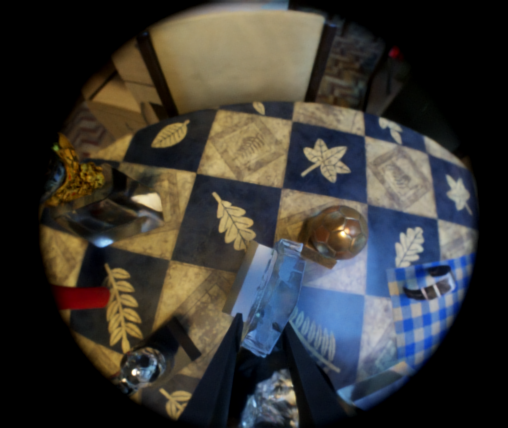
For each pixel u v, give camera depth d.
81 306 0.215
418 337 0.266
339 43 1.697
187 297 0.277
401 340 0.265
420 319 0.274
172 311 0.270
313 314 0.276
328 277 0.293
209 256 0.296
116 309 0.266
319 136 0.373
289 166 0.349
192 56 0.297
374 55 1.677
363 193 0.339
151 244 0.298
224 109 0.386
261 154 0.355
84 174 0.178
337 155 0.361
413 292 0.263
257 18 0.260
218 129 0.369
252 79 0.358
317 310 0.278
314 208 0.326
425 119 0.607
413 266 0.301
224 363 0.078
